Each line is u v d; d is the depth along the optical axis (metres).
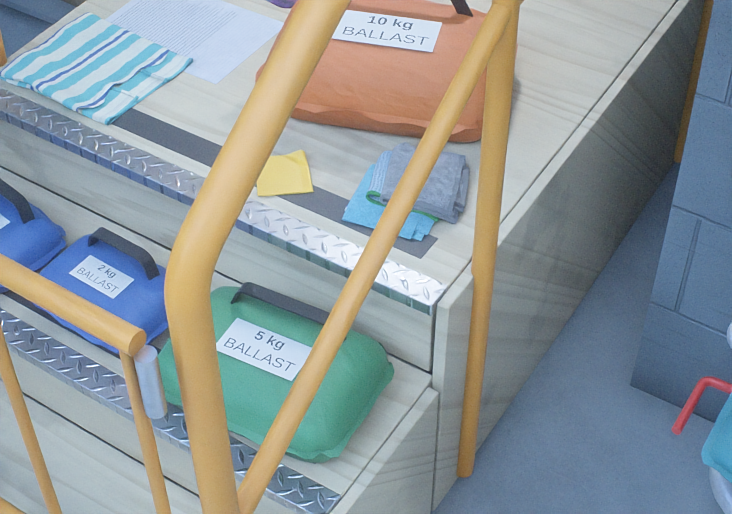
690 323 2.095
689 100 2.579
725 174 1.863
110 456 1.953
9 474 1.923
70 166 2.064
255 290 1.794
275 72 1.060
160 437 1.793
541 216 1.953
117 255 1.934
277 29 2.201
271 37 2.183
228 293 1.846
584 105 2.048
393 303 1.805
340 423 1.706
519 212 1.867
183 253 1.044
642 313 2.406
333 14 1.072
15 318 1.932
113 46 2.153
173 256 1.050
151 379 1.106
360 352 1.768
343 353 1.759
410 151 1.896
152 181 1.912
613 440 2.187
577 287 2.353
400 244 1.811
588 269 2.376
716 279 2.002
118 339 1.086
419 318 1.793
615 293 2.445
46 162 2.100
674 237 1.999
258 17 2.228
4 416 2.007
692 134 1.852
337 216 1.853
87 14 2.214
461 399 1.958
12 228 1.976
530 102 2.052
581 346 2.346
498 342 2.016
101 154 1.954
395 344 1.864
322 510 1.683
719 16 1.698
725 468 1.245
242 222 1.847
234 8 2.250
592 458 2.160
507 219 1.856
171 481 1.922
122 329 1.088
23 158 2.136
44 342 1.897
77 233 2.073
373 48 1.949
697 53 2.495
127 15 2.238
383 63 1.931
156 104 2.048
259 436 1.721
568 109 2.040
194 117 2.022
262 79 1.065
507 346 2.074
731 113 1.788
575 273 2.296
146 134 1.990
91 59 2.126
